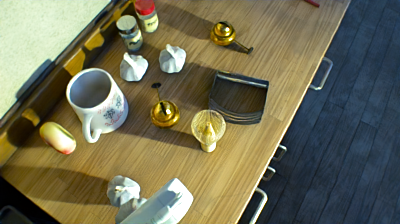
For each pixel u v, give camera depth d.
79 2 0.587
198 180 0.562
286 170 1.429
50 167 0.575
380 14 1.847
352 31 1.787
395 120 1.529
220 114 0.619
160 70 0.667
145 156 0.583
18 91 0.555
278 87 0.644
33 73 0.568
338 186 1.390
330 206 1.351
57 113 0.626
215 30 0.675
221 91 0.642
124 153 0.586
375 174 1.409
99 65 0.676
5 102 0.539
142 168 0.573
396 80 1.635
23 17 0.490
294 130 1.516
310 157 1.454
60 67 0.604
